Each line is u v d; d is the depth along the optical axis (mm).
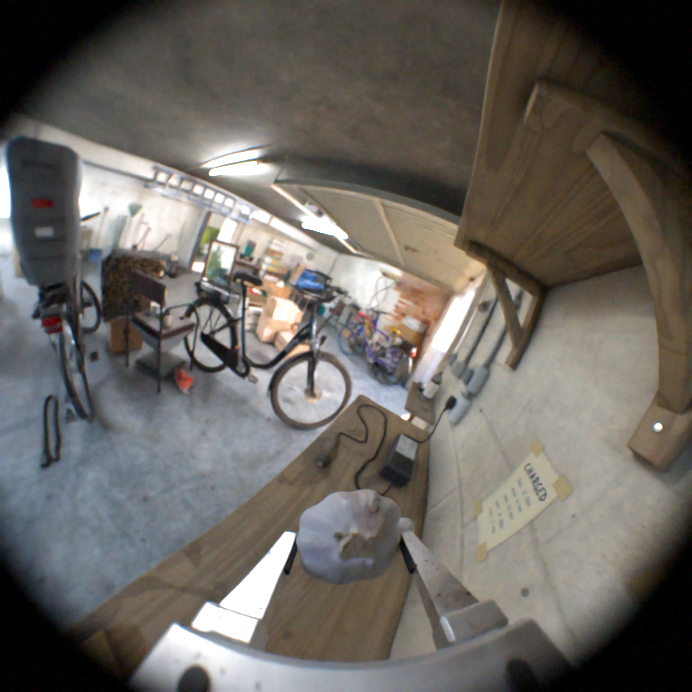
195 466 905
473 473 303
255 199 3417
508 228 238
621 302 76
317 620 91
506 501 166
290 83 439
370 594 148
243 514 234
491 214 237
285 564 54
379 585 167
